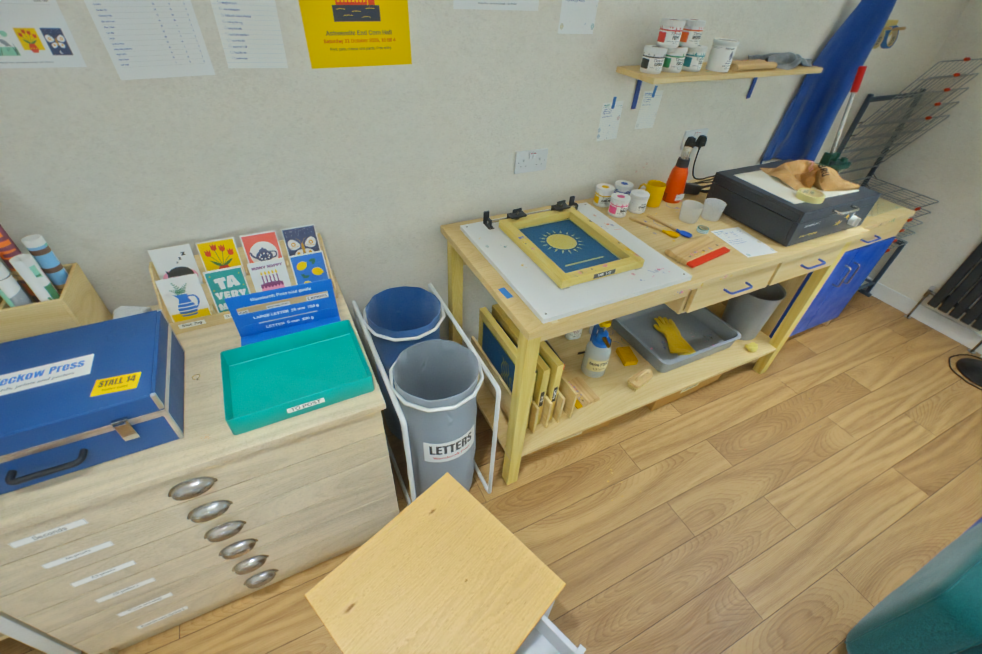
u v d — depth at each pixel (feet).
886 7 6.300
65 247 4.076
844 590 5.311
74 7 3.220
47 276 3.900
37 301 3.963
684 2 5.365
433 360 5.196
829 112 7.168
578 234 5.501
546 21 4.773
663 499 6.095
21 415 2.935
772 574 5.410
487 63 4.764
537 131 5.537
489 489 5.890
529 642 3.455
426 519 3.812
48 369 3.248
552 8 4.719
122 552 3.567
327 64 4.121
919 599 3.738
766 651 4.796
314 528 4.568
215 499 3.664
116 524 3.353
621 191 6.306
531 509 5.890
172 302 4.316
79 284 4.005
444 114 4.890
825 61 6.970
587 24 4.993
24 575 3.256
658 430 6.990
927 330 9.339
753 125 7.256
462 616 3.270
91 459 3.193
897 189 9.376
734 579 5.344
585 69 5.318
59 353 3.376
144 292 4.619
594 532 5.696
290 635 4.691
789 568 5.475
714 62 5.476
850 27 6.617
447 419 4.596
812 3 6.259
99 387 3.145
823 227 5.758
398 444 6.554
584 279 4.665
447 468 5.183
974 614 3.402
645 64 5.166
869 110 8.465
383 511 4.975
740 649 4.798
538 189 6.091
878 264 10.024
